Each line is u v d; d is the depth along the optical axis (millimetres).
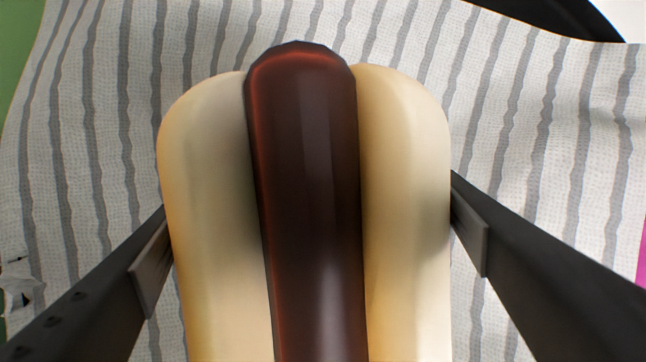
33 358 58
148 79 261
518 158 221
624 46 244
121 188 247
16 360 58
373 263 94
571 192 208
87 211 244
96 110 249
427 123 80
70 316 66
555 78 256
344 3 271
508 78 259
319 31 269
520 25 266
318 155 81
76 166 245
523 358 199
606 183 206
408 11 269
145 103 257
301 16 271
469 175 234
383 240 90
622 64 246
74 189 244
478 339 195
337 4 271
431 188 84
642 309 54
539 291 63
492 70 261
